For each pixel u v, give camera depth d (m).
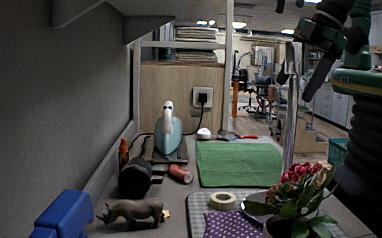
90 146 0.652
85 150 0.612
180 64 1.237
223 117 1.262
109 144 0.857
